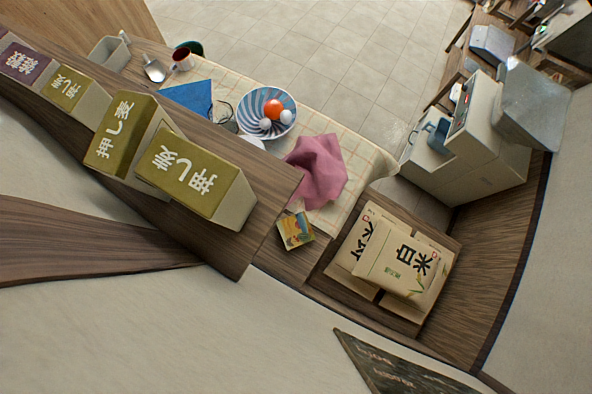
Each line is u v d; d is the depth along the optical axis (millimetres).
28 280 100
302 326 416
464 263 1343
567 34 854
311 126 1066
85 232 211
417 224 1434
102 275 171
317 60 2042
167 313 193
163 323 173
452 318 1152
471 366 806
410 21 2174
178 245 447
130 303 167
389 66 2042
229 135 509
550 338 611
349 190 1013
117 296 162
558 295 649
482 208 1432
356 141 1050
